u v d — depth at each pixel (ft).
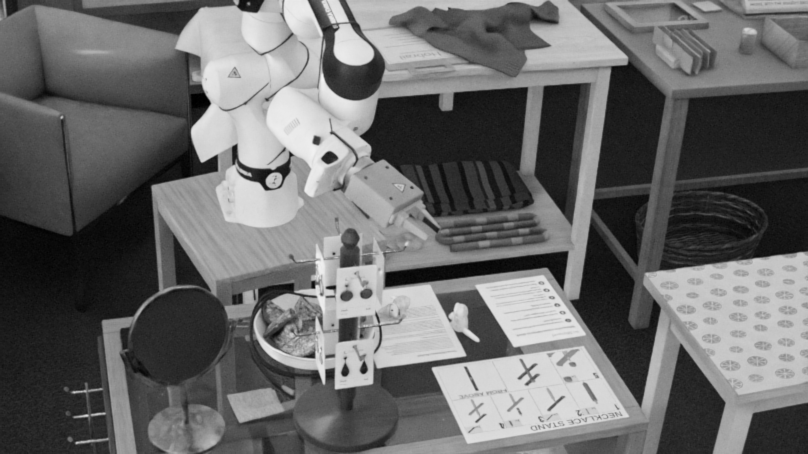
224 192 9.034
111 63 13.215
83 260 13.515
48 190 11.906
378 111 17.133
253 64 8.121
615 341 12.676
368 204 6.112
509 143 16.473
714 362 7.541
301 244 8.518
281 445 7.709
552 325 7.535
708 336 7.781
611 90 18.155
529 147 14.040
